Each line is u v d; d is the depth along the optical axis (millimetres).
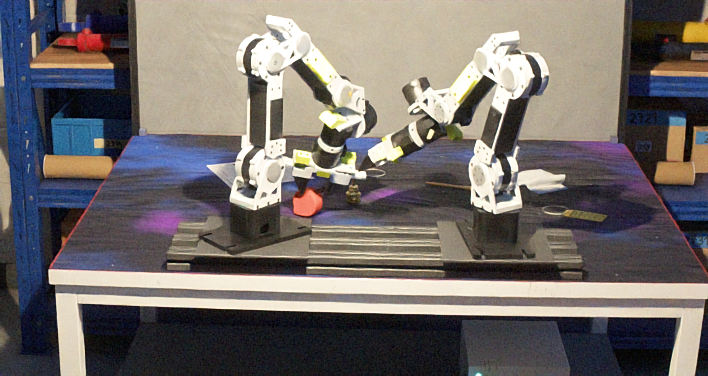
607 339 3437
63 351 2726
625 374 3718
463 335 3249
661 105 3737
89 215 2976
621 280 2458
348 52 3446
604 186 3016
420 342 3500
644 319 3762
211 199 3052
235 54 3505
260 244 2602
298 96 3513
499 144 2498
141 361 3473
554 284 2473
